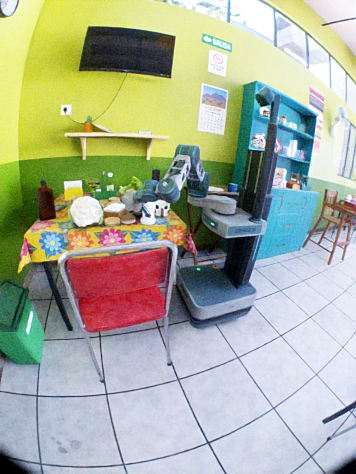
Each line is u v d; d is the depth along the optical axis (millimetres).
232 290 1232
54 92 1089
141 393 729
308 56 1721
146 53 1083
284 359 932
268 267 1979
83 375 755
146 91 1364
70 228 791
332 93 2068
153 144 1580
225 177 1975
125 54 1037
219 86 1545
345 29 1340
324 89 1982
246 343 1077
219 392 761
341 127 2428
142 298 834
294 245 2270
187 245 990
